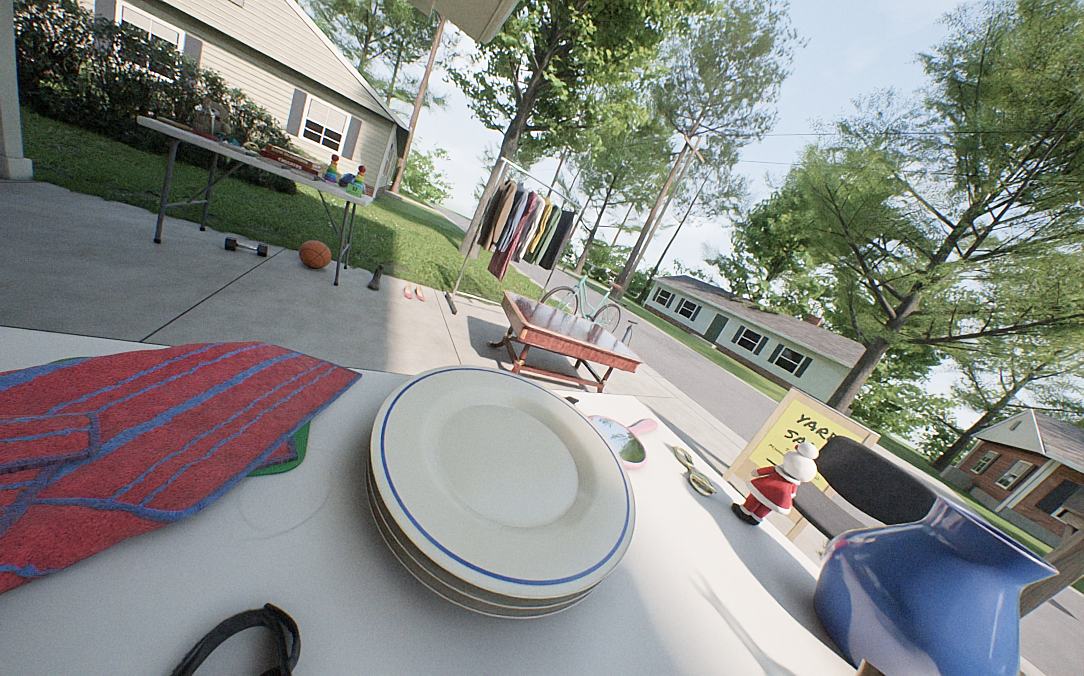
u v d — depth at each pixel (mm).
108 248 1208
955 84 6782
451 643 142
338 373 292
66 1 2252
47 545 94
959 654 170
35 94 2284
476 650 144
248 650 106
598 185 21605
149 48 2826
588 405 513
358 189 1892
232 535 138
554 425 340
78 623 89
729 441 2793
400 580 159
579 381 2143
